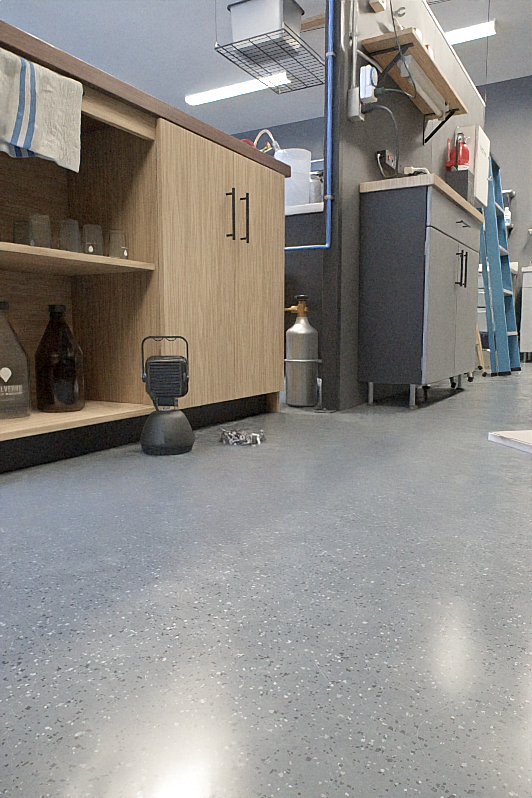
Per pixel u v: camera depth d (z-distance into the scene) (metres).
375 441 1.700
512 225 6.075
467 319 2.940
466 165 3.475
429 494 1.152
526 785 0.416
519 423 2.024
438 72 2.578
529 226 6.008
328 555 0.841
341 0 2.143
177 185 1.684
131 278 1.714
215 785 0.416
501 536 0.918
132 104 1.524
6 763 0.438
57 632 0.627
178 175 1.685
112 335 1.774
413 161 2.980
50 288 1.776
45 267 1.592
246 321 2.041
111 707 0.503
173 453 1.513
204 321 1.832
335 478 1.277
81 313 1.829
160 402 1.549
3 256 1.354
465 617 0.659
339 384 2.333
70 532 0.938
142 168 1.653
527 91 5.894
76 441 1.510
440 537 0.913
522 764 0.436
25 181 1.680
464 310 2.871
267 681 0.540
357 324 2.463
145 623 0.646
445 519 1.000
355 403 2.496
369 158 2.469
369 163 2.472
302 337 2.408
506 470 1.348
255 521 0.991
